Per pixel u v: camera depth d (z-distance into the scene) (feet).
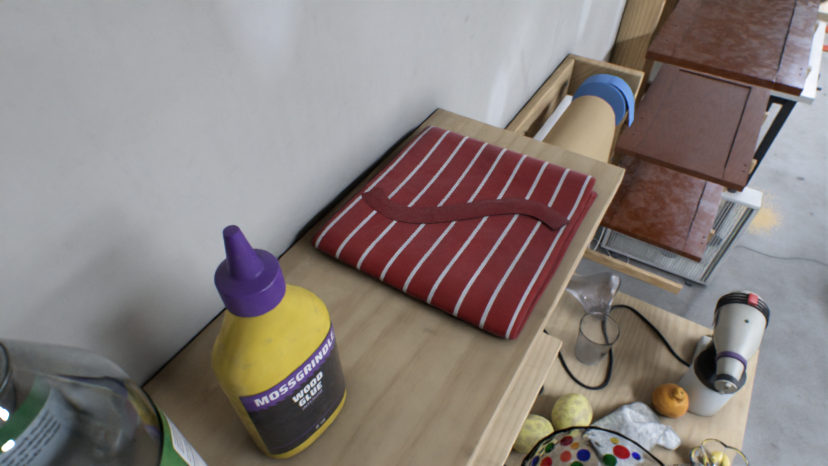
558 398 3.672
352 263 1.379
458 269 1.352
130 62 0.863
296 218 1.444
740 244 8.746
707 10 4.638
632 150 4.701
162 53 0.907
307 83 1.268
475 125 1.873
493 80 2.365
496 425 2.186
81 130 0.836
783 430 6.537
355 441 1.081
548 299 1.336
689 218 5.436
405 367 1.200
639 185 5.799
